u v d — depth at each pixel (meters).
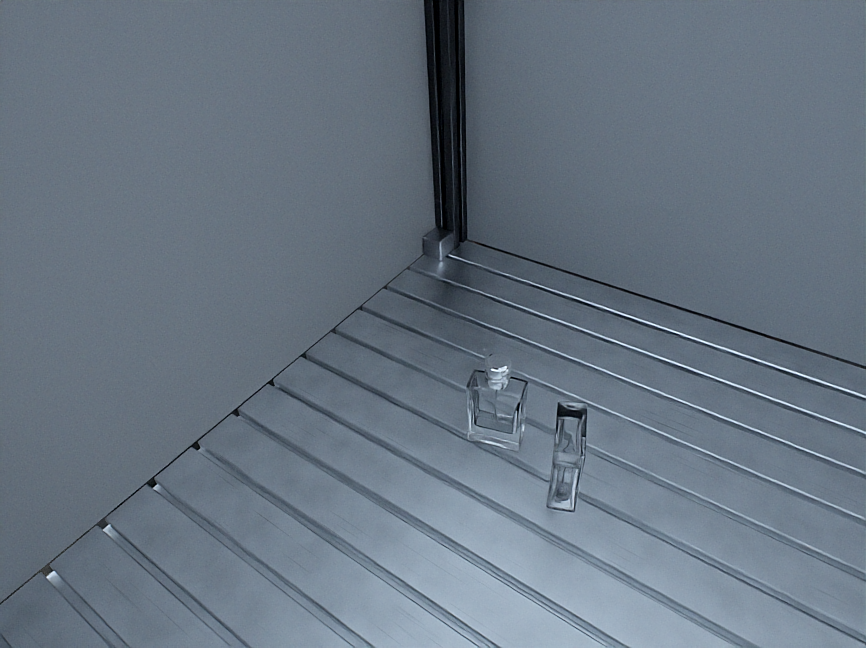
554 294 0.902
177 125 0.549
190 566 0.582
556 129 0.811
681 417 0.696
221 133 0.591
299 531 0.606
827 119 0.624
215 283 0.648
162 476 0.667
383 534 0.598
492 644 0.515
